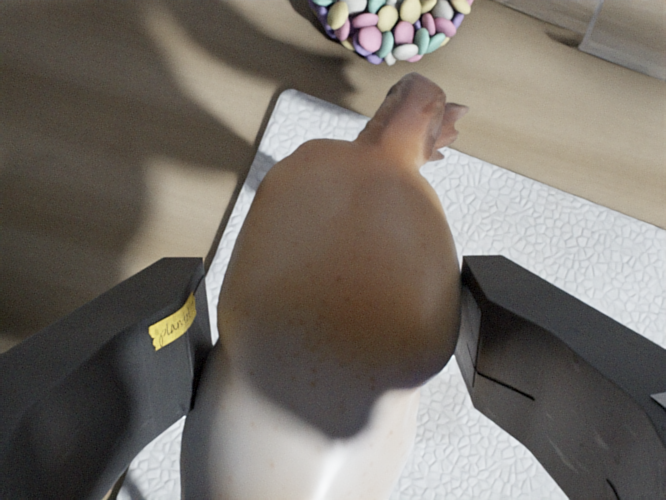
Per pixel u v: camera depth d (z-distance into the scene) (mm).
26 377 74
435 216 108
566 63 244
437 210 110
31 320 214
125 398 89
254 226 102
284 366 92
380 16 219
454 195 229
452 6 230
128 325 87
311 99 230
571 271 228
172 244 221
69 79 227
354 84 236
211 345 120
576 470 82
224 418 97
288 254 95
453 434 215
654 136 242
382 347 92
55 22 230
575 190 236
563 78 243
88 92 227
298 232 97
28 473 67
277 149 226
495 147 236
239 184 226
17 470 64
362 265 94
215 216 224
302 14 238
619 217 232
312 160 108
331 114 230
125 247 220
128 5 233
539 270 227
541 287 98
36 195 220
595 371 75
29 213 219
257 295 94
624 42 247
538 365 88
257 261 97
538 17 246
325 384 92
